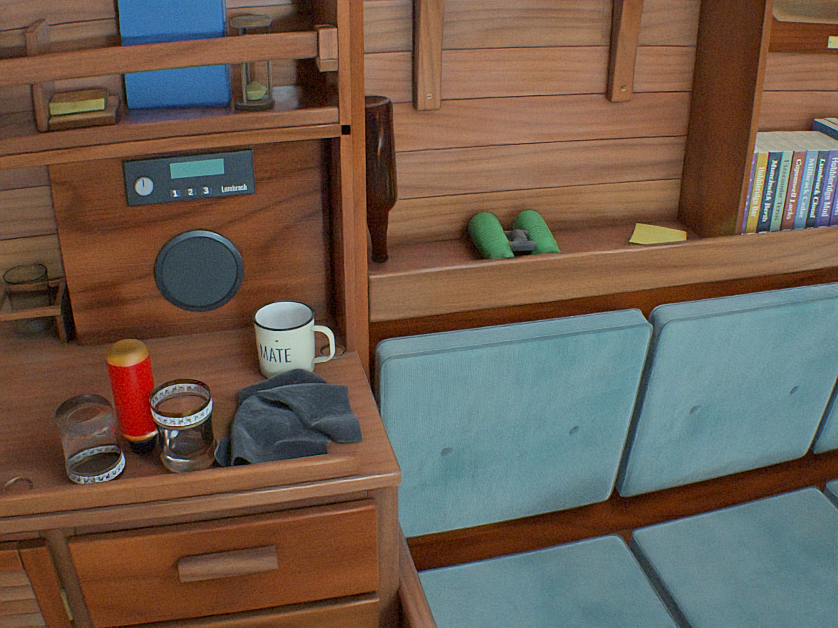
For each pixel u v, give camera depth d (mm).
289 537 1059
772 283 1525
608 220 1591
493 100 1432
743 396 1531
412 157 1444
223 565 1018
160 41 1183
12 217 1321
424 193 1479
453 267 1315
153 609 1064
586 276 1379
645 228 1545
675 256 1405
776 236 1440
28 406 1158
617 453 1533
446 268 1313
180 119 1088
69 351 1294
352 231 1213
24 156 1052
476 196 1505
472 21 1362
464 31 1367
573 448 1496
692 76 1498
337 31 1083
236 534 1037
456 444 1420
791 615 1371
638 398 1504
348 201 1191
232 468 1001
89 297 1274
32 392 1190
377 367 1327
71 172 1183
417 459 1415
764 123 1578
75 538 998
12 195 1305
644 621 1377
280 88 1320
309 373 1208
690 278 1433
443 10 1305
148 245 1261
